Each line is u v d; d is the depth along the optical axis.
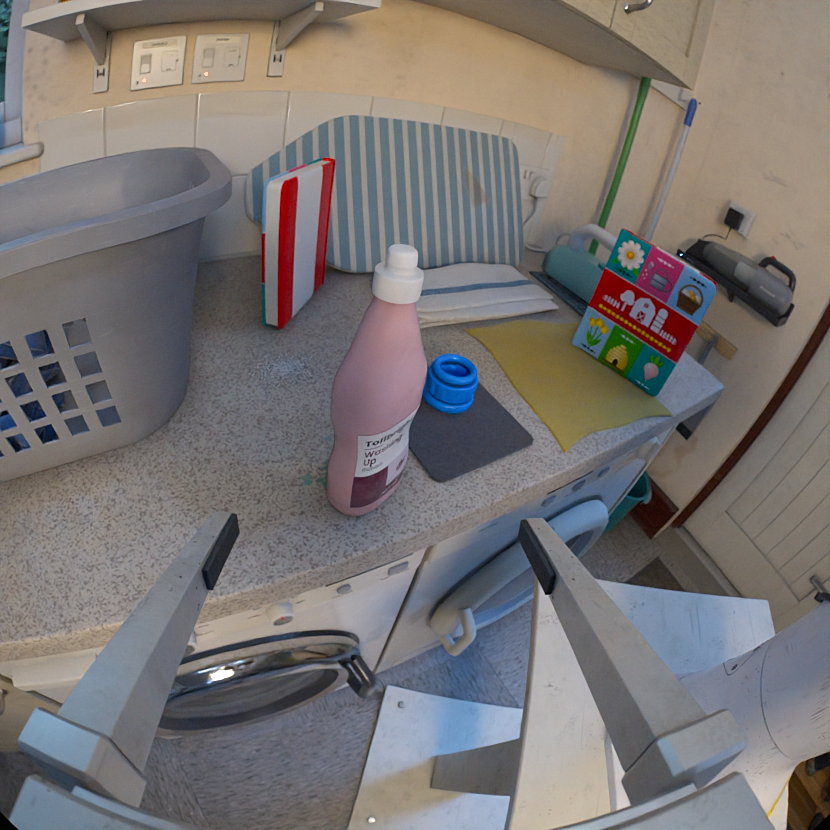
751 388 1.092
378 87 0.619
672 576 1.393
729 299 1.082
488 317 0.653
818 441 1.018
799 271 0.855
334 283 0.678
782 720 0.134
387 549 0.355
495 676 1.061
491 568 0.678
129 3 0.221
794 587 1.107
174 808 0.585
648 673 0.072
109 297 0.245
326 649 0.533
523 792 0.220
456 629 0.775
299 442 0.415
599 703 0.078
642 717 0.061
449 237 0.767
